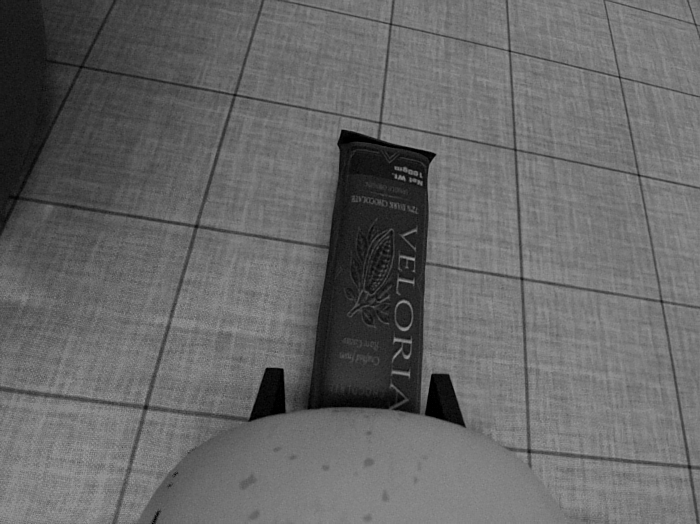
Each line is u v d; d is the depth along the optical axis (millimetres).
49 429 119
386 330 122
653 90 216
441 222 165
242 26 186
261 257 148
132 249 142
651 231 181
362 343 119
